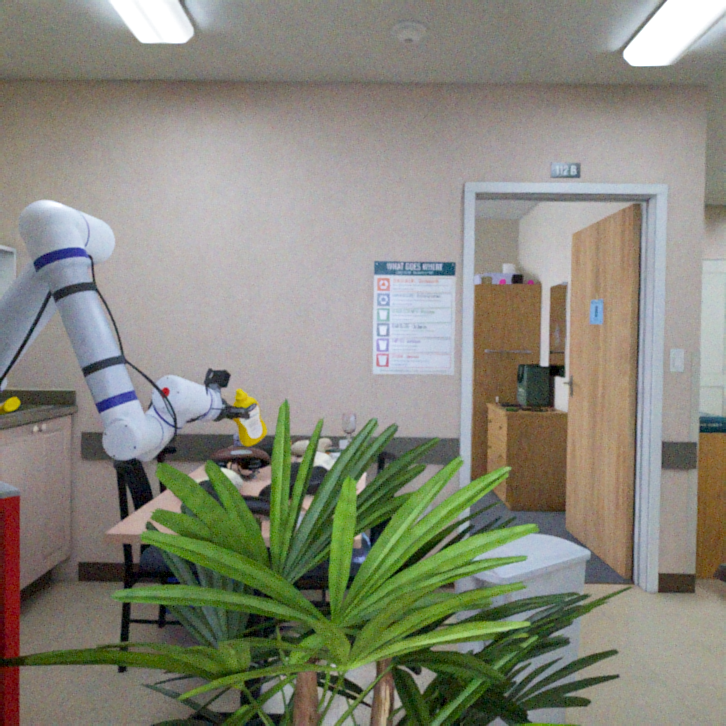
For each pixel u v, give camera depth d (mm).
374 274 3153
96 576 3205
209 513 713
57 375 3191
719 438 3338
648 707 2147
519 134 3132
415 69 2979
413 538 763
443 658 703
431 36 2660
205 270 3169
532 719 1786
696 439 3149
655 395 3136
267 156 3152
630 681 2313
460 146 3137
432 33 2634
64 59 2927
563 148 3130
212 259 3167
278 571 810
